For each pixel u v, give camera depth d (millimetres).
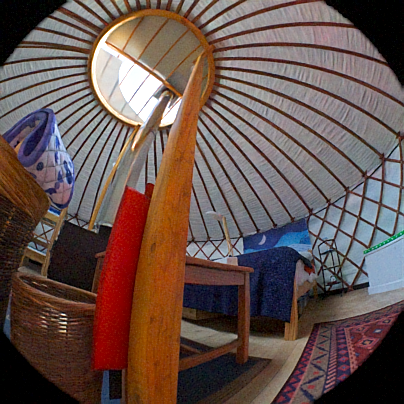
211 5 804
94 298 253
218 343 643
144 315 146
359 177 1521
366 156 1271
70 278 584
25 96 1134
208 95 1942
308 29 666
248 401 155
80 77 1517
